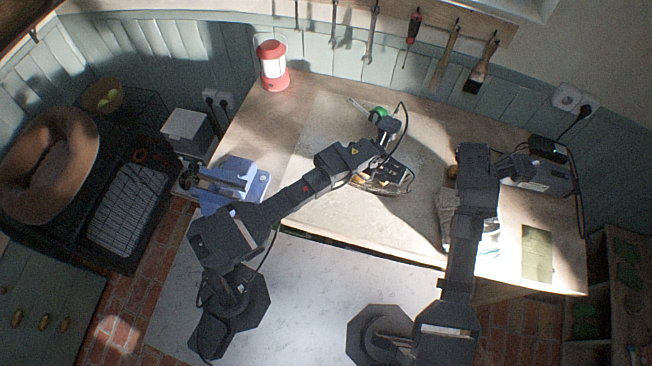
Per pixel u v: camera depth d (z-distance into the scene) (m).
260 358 0.735
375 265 0.856
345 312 0.793
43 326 1.008
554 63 0.702
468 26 0.713
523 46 0.709
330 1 0.797
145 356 1.360
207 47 1.132
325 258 0.870
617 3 0.469
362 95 1.030
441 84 0.951
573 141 0.899
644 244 1.099
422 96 1.030
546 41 0.660
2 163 0.994
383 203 0.826
